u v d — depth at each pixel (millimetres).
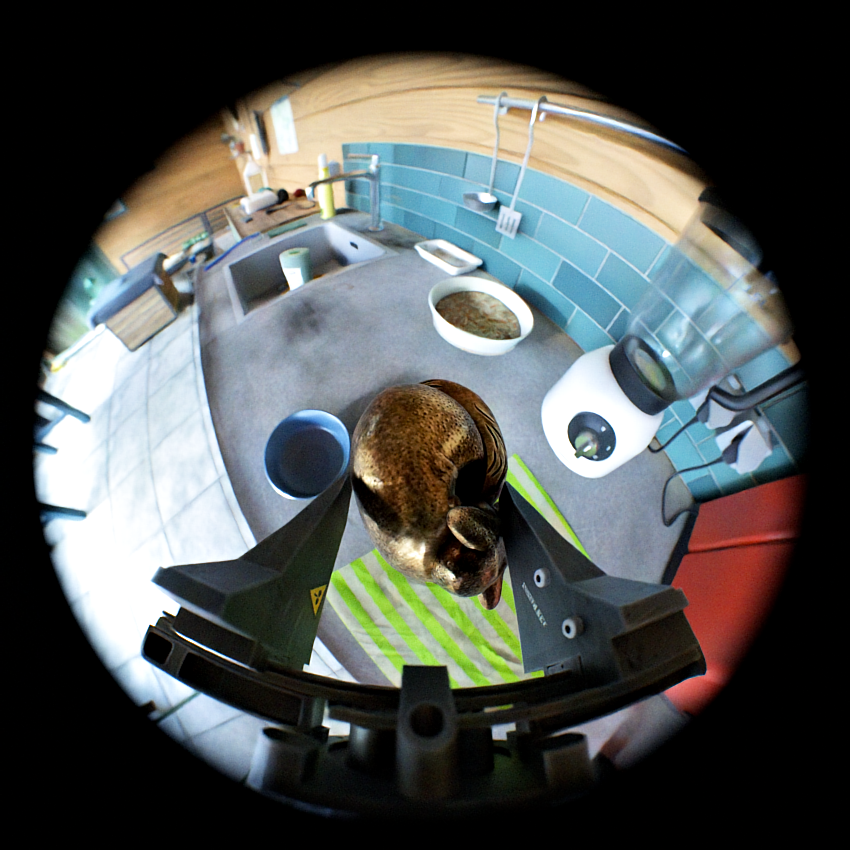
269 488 308
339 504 95
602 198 226
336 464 319
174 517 1022
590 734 171
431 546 95
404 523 93
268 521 291
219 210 1989
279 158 858
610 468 305
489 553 94
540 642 63
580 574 60
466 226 486
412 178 466
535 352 444
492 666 233
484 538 94
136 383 1363
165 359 1485
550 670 52
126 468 1066
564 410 311
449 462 99
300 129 560
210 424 1289
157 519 990
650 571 288
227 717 592
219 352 397
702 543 239
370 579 276
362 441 104
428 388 114
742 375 186
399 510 94
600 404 255
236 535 1060
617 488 347
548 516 323
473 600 273
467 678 226
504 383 405
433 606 268
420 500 93
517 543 89
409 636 249
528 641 70
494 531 96
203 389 1386
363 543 294
